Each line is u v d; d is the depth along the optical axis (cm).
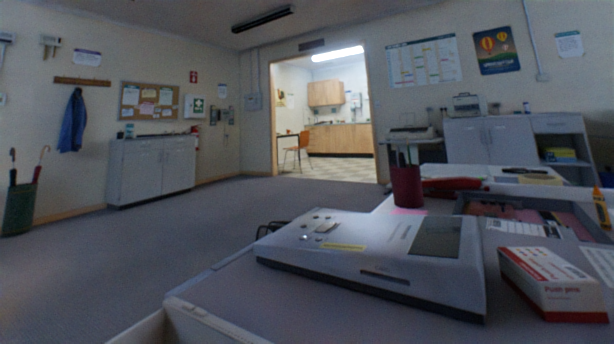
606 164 270.9
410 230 29.0
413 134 327.4
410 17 400.7
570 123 251.4
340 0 371.7
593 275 25.7
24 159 294.5
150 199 361.4
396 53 403.9
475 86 343.0
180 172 396.1
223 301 25.1
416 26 394.0
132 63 403.6
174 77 456.3
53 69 326.7
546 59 308.9
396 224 31.3
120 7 354.1
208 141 492.2
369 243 27.2
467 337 19.4
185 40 484.3
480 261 22.8
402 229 29.5
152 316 21.7
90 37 363.9
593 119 281.3
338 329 20.9
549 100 302.3
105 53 375.8
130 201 336.5
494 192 74.9
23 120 298.6
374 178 427.5
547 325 20.1
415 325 20.8
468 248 23.3
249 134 543.7
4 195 278.5
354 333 20.4
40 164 304.4
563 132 254.7
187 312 21.2
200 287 27.5
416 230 28.7
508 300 23.0
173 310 22.0
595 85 284.1
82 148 338.0
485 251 31.3
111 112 370.7
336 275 25.9
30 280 178.8
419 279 22.3
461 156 294.6
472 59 349.1
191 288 27.5
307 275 27.7
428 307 21.9
